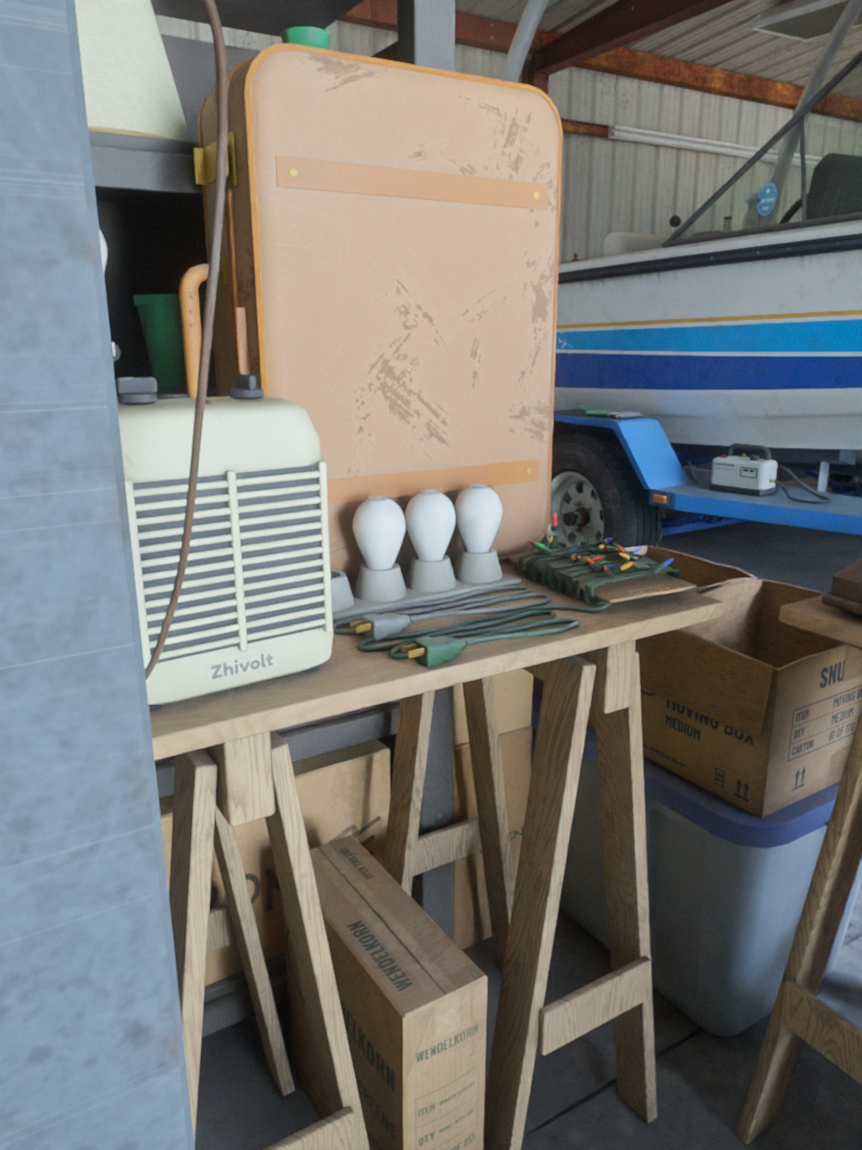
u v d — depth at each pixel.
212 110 0.877
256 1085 1.223
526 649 0.798
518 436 1.043
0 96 0.101
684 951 1.318
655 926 1.366
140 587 0.619
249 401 0.682
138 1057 0.141
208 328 0.489
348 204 0.864
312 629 0.716
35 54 0.102
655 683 1.235
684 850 1.260
